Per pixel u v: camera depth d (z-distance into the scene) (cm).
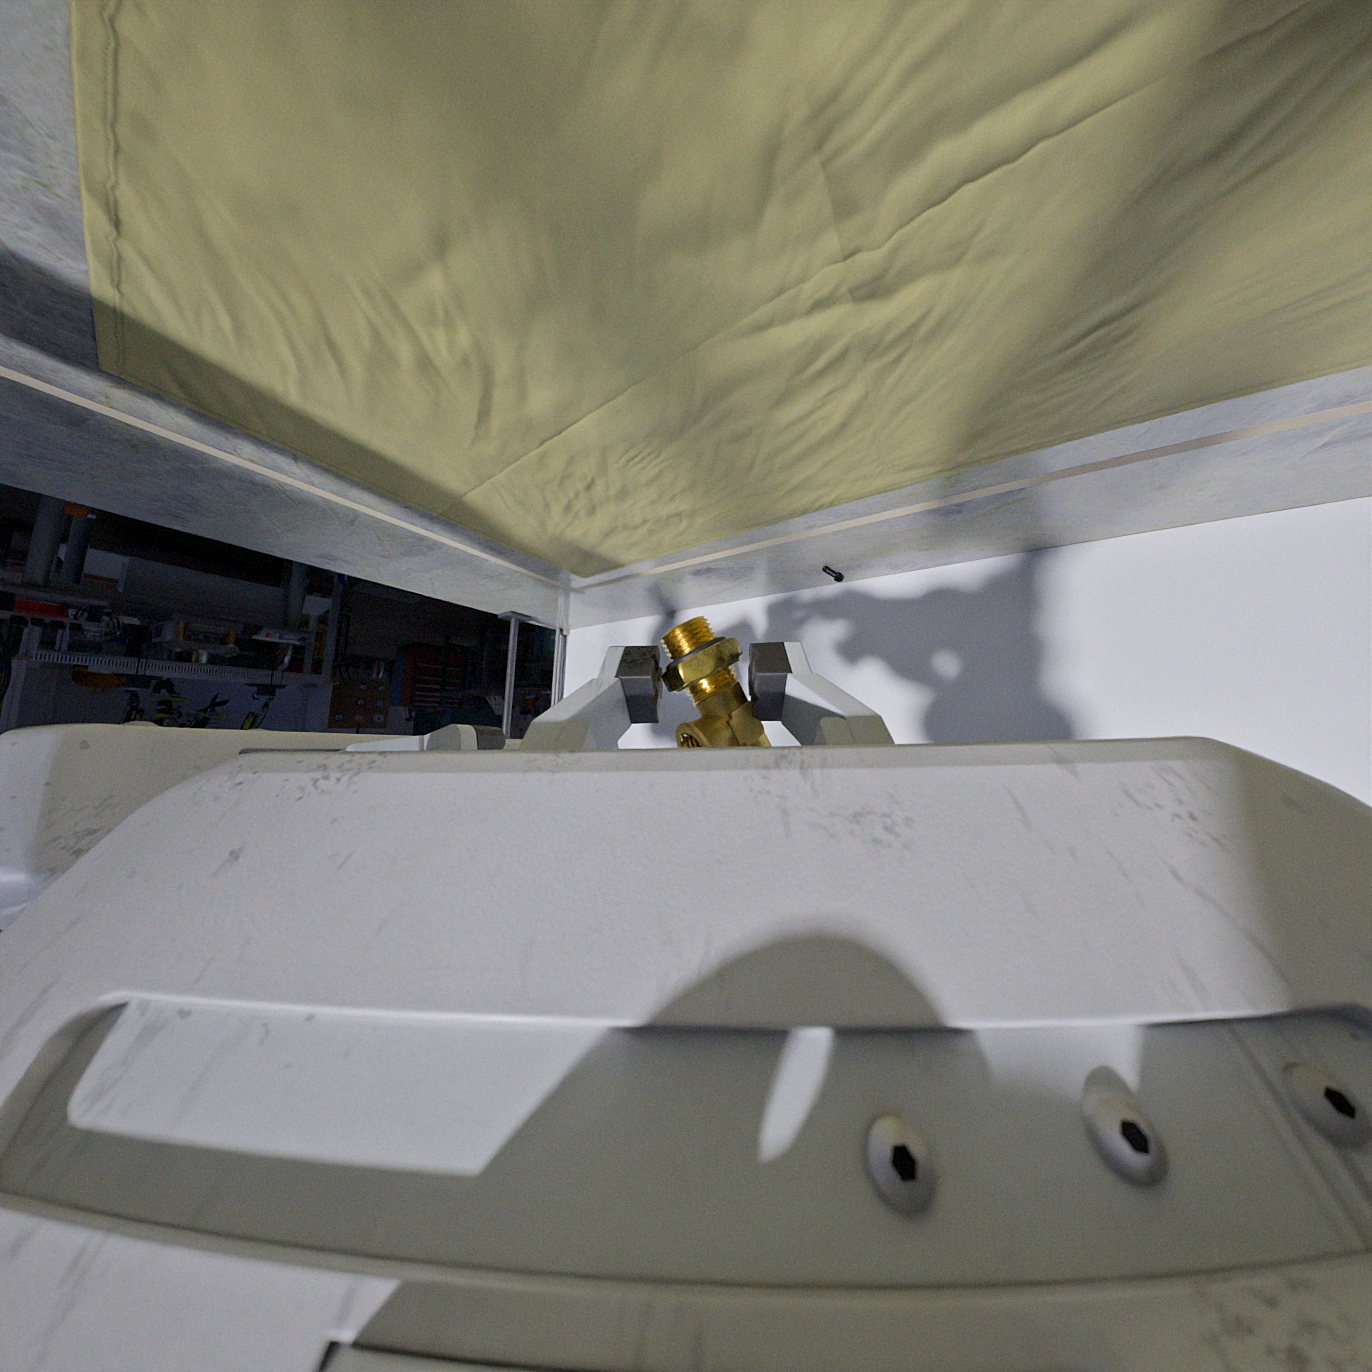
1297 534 39.9
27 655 179.3
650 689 9.8
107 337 25.0
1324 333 22.1
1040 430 31.8
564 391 29.7
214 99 14.7
